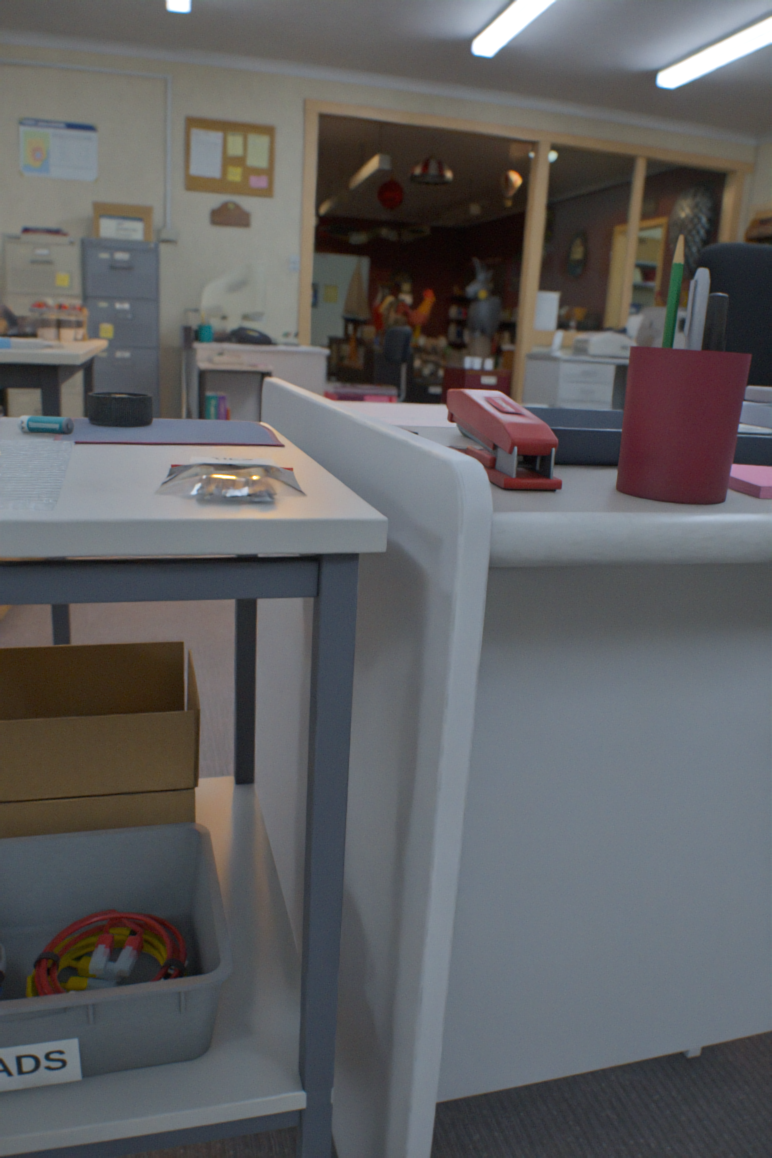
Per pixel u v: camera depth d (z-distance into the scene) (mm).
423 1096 590
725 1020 937
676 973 893
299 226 6136
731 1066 986
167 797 766
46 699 876
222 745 1709
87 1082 575
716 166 6827
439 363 8720
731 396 551
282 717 1114
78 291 5297
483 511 478
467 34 5022
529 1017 853
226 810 927
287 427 1029
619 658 758
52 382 1877
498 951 817
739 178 6910
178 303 6065
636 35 4832
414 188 10475
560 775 776
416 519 550
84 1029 558
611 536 508
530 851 792
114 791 748
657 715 787
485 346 7085
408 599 570
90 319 5362
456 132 6301
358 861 723
